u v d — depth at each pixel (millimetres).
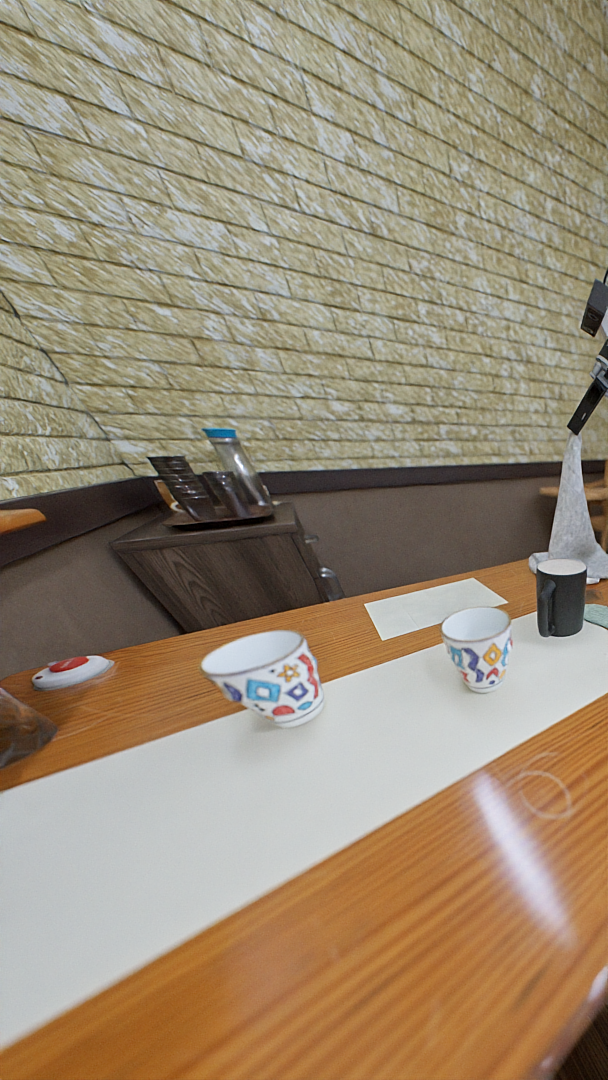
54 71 683
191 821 240
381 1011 159
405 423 1365
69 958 175
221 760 286
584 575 423
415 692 364
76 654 546
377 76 918
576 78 1161
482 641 294
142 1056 147
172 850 222
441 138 1043
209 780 269
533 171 1213
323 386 1160
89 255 799
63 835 232
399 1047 149
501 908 194
